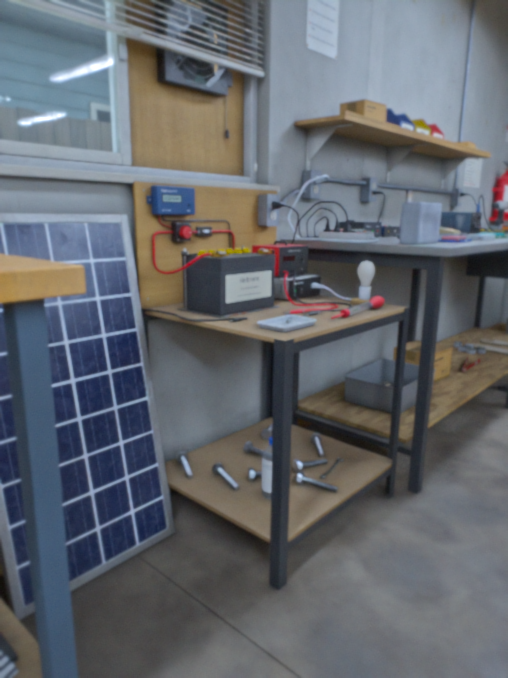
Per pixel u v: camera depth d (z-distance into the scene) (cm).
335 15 211.2
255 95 193.8
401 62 256.6
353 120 192.3
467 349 313.1
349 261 190.3
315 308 164.4
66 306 136.8
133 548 150.5
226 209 179.4
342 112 216.4
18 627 102.0
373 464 179.5
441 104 297.4
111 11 141.3
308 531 145.1
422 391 178.5
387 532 164.0
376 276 274.3
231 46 186.0
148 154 167.6
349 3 217.3
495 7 331.7
